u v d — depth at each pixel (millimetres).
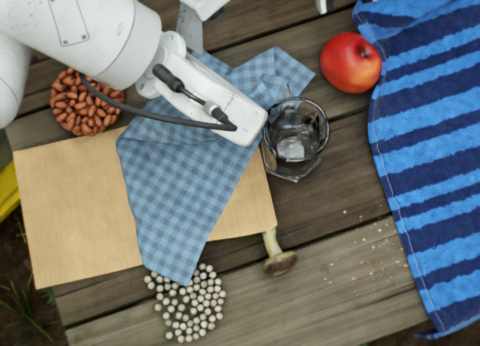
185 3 687
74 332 823
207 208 842
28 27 595
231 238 843
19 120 874
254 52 889
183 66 644
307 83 878
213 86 623
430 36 866
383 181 850
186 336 813
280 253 813
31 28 597
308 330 822
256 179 852
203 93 623
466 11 867
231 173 853
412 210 843
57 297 831
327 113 873
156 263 824
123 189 853
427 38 867
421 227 839
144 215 828
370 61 827
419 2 838
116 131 868
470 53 863
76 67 643
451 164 854
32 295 1563
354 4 906
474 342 1537
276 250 822
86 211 849
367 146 864
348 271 835
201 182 852
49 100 878
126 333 823
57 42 611
